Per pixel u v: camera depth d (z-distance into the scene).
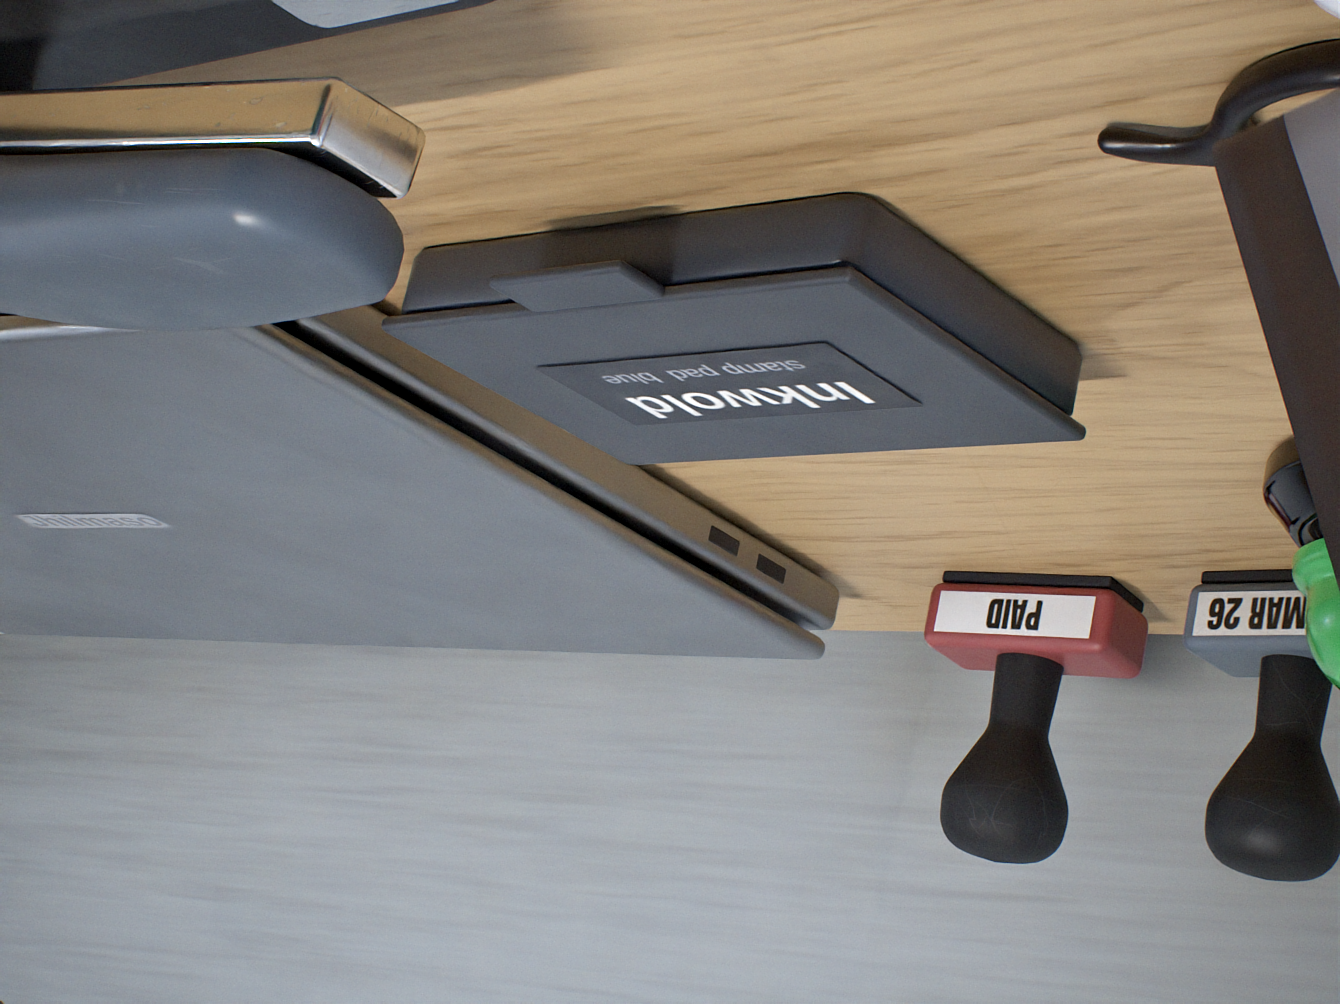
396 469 0.605
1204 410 0.533
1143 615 0.662
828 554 0.681
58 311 0.429
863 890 0.744
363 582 0.711
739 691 0.794
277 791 0.896
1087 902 0.702
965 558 0.660
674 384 0.525
